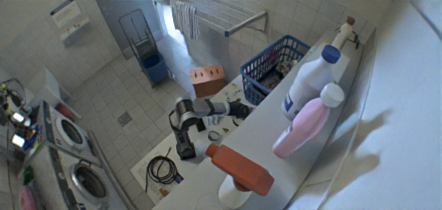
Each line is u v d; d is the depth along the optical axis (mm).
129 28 2257
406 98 158
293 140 310
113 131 1929
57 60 1782
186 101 553
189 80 2327
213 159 173
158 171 836
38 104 1012
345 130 357
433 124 82
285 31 1130
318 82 320
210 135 944
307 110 270
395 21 323
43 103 1050
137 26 2339
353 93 479
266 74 1141
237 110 669
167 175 821
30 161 760
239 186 186
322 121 256
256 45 1457
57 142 986
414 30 179
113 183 1482
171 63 2522
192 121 543
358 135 279
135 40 2491
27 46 1223
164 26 2774
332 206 199
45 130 892
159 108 2097
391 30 343
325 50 278
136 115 2048
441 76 84
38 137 839
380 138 189
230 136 452
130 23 2210
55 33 1525
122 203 1340
